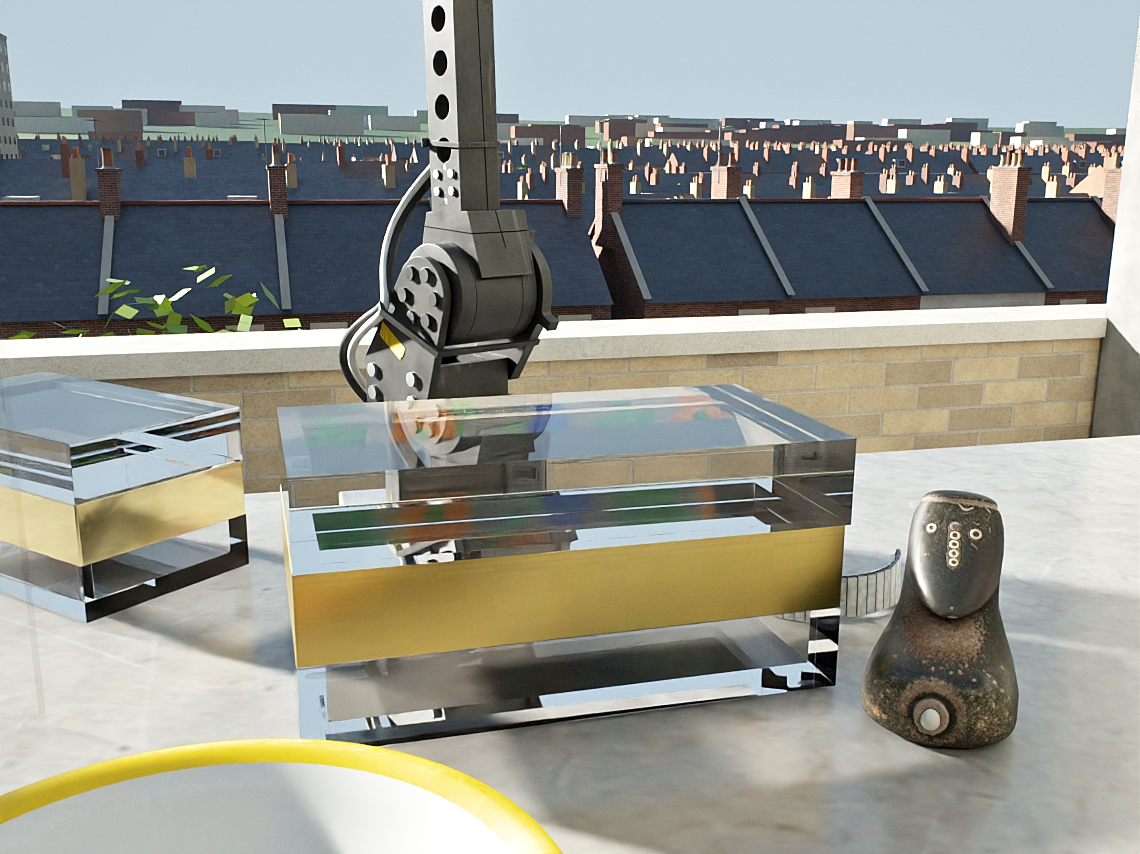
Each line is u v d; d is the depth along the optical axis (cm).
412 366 75.1
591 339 297.7
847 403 326.0
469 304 71.8
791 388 320.1
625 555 50.1
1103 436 344.2
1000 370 337.4
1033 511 83.4
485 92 72.6
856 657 58.6
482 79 72.3
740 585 52.1
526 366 297.7
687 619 51.7
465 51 71.1
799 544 52.5
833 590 53.6
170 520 65.5
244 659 58.0
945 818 44.2
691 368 310.5
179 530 66.1
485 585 48.6
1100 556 73.9
